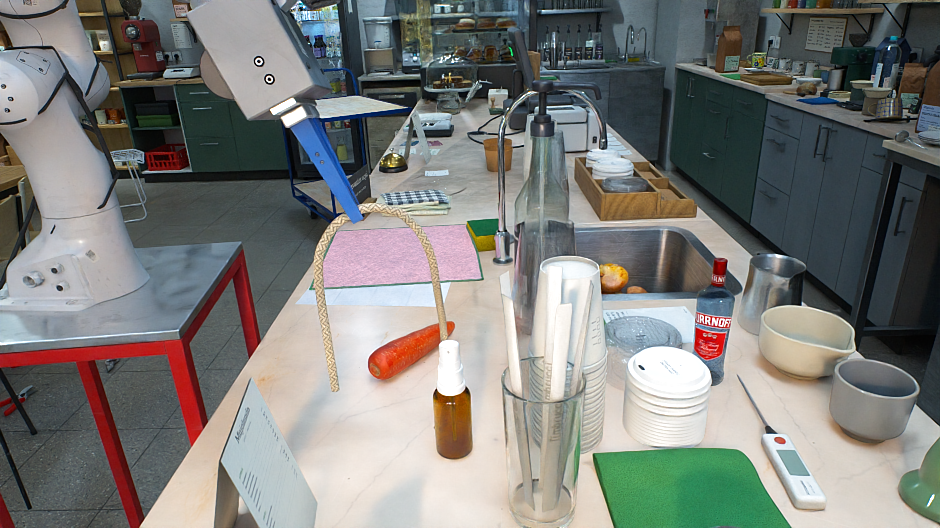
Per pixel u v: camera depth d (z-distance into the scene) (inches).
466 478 23.50
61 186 36.48
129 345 35.21
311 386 29.69
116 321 36.40
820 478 22.83
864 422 23.73
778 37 178.95
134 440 87.50
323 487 23.32
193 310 37.55
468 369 30.58
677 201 50.11
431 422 26.76
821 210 117.77
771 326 30.52
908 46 119.63
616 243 48.64
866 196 103.76
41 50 34.95
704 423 24.92
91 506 75.86
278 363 31.76
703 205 177.85
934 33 117.90
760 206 143.83
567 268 23.36
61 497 77.48
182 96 211.55
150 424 90.83
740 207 155.12
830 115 112.31
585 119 72.51
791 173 128.88
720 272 26.74
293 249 156.51
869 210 103.06
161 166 228.38
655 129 209.83
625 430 25.79
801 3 156.47
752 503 21.28
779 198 134.44
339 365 31.36
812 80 138.26
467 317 35.73
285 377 30.51
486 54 128.72
